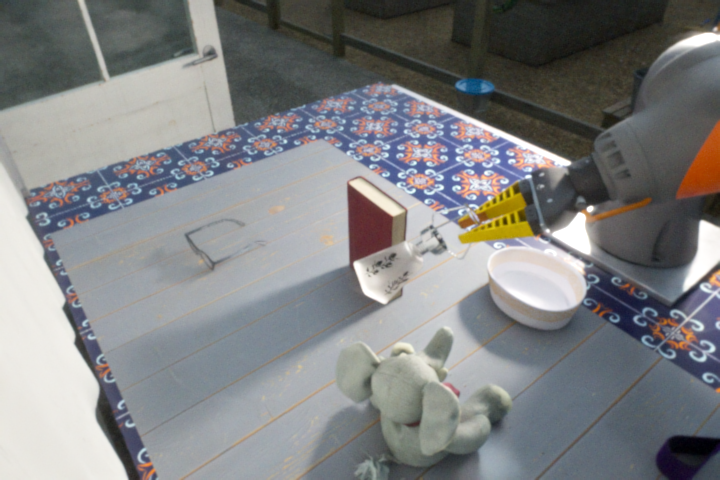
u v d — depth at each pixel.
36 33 5.820
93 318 1.002
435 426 0.618
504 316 0.988
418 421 0.688
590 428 0.796
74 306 1.030
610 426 0.798
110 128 1.878
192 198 1.341
